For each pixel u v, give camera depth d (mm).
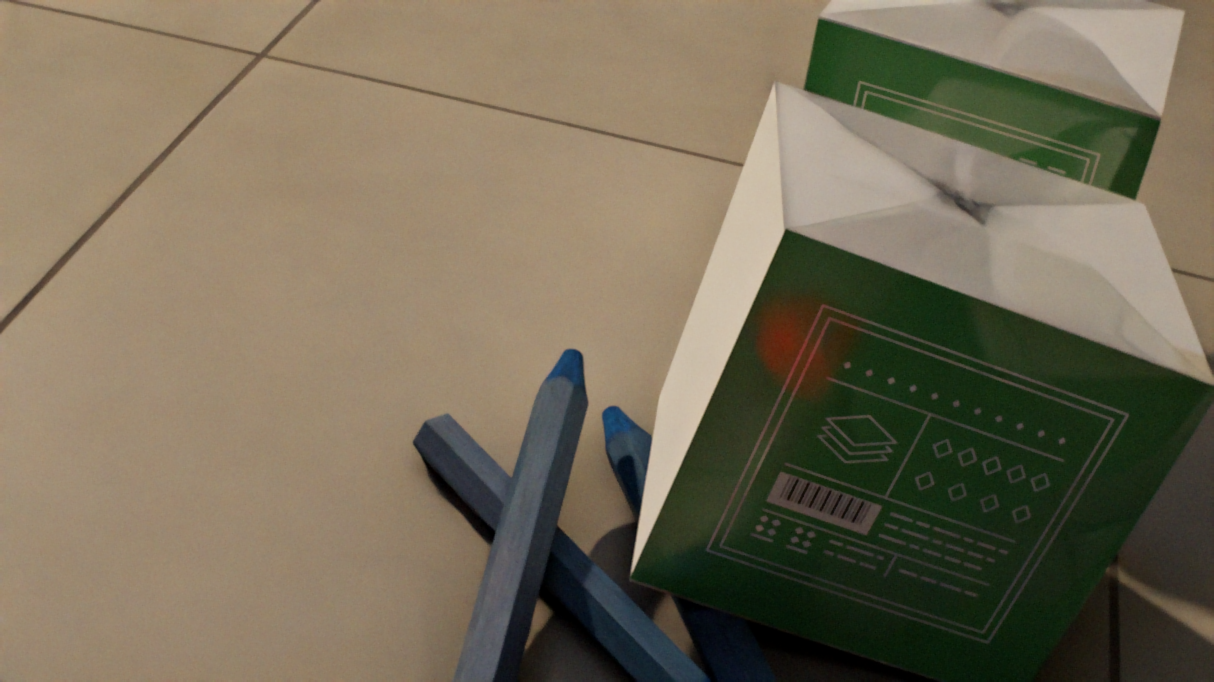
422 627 389
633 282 524
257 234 516
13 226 500
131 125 559
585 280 521
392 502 424
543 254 530
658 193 571
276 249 510
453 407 460
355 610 391
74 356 453
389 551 409
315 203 535
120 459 421
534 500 396
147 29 620
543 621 397
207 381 453
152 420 436
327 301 492
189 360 459
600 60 650
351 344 476
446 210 543
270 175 545
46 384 441
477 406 461
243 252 506
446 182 557
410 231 530
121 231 506
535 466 404
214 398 447
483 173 566
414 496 427
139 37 613
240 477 423
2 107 558
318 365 466
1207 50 757
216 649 373
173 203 523
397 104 597
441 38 646
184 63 601
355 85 605
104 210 514
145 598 383
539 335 493
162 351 461
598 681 384
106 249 497
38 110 559
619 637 383
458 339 486
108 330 465
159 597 384
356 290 499
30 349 452
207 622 380
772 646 401
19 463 414
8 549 388
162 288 485
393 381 465
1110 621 424
